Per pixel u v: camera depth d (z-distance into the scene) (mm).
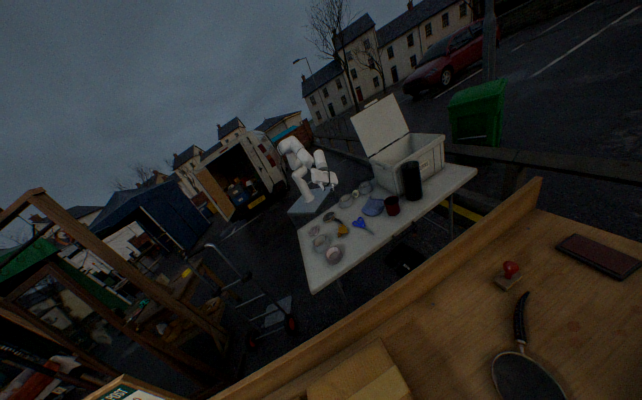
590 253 321
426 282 437
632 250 294
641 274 266
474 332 346
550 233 401
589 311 274
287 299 1764
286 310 1657
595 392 214
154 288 1223
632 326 234
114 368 880
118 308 3073
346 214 1156
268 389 434
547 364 260
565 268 337
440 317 400
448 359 335
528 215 464
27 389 1669
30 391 1682
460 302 401
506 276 370
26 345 2803
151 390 332
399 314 454
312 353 418
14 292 640
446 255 416
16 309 661
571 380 234
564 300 303
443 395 300
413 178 841
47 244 2313
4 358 651
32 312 690
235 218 4049
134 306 1633
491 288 387
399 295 423
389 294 409
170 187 5588
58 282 682
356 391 302
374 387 295
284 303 1740
